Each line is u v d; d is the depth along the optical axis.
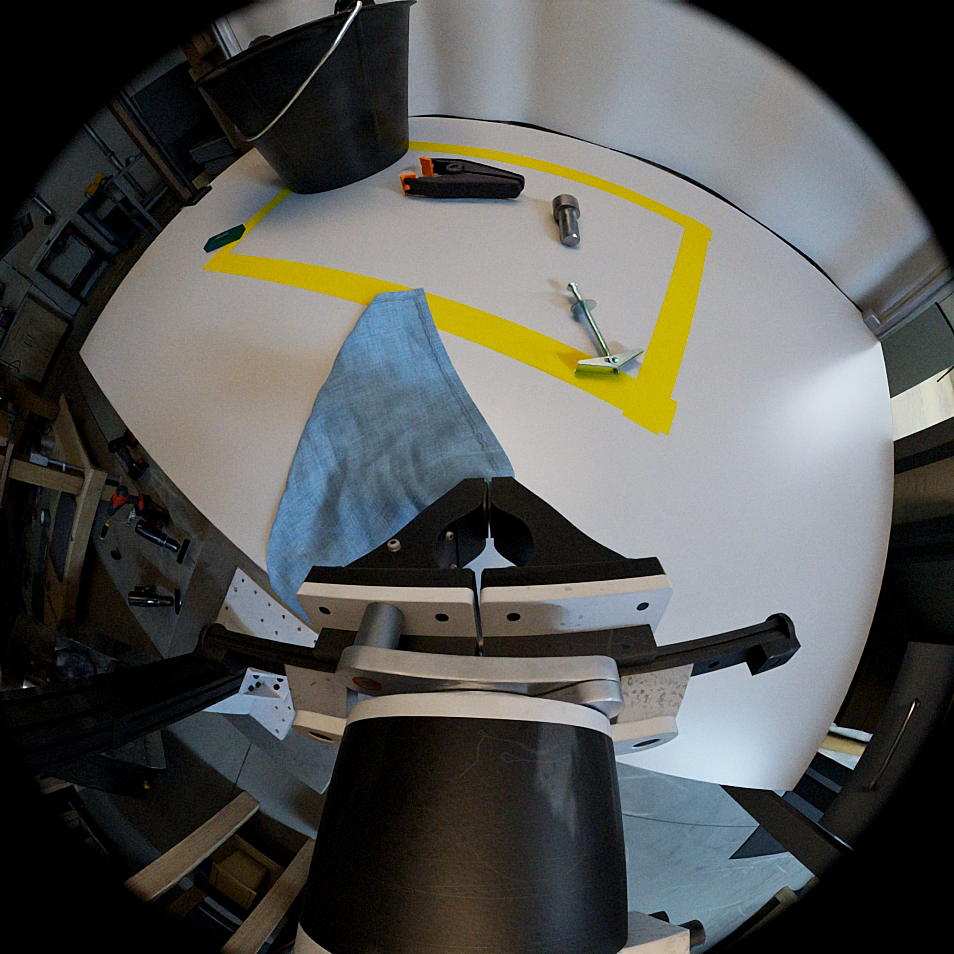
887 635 0.467
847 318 0.257
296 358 0.283
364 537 0.223
